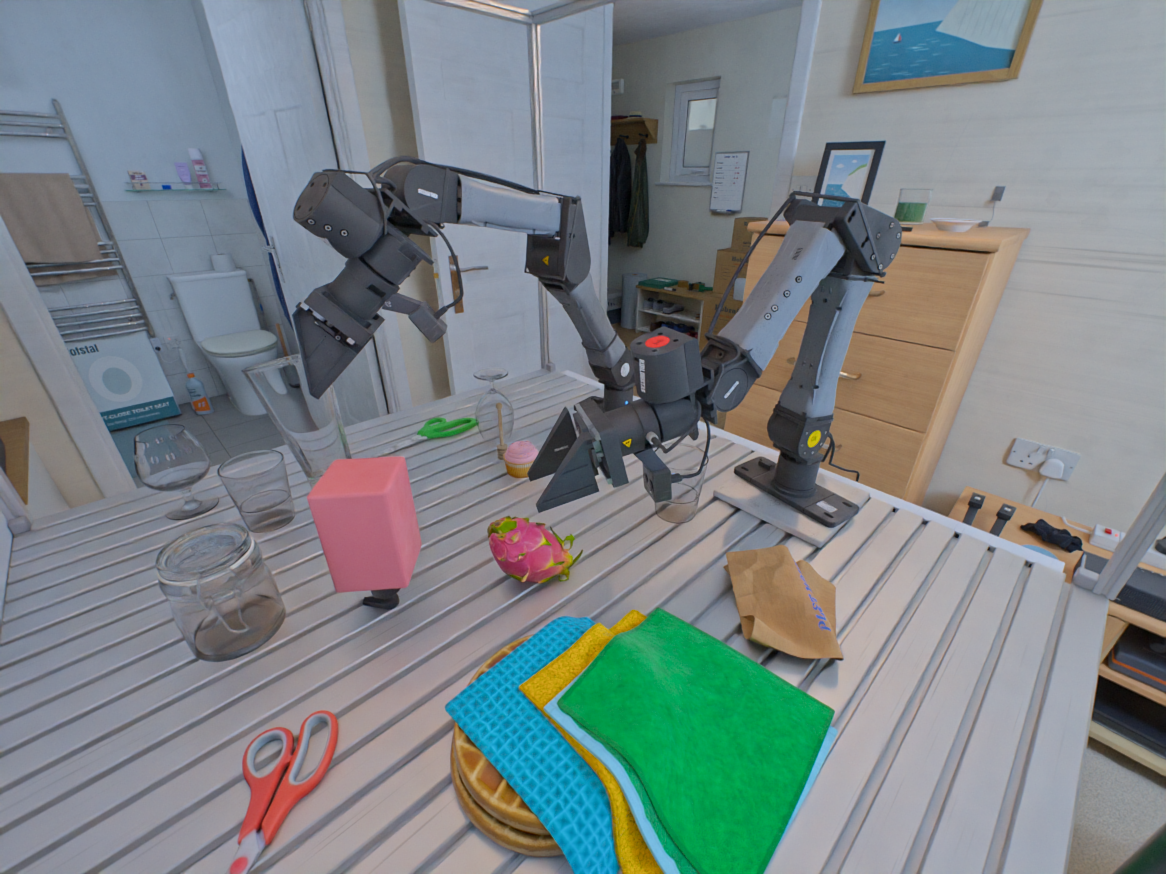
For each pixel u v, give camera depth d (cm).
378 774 42.8
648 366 52.0
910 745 45.2
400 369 209.1
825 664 52.8
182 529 72.0
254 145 216.5
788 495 76.5
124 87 260.8
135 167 273.3
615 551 68.3
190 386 299.9
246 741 45.1
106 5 247.7
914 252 117.8
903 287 121.7
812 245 56.2
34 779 42.2
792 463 74.6
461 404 112.1
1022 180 131.0
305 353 56.3
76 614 58.3
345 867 37.7
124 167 270.3
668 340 53.0
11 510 71.1
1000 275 124.6
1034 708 49.7
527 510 76.6
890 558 67.4
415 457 90.8
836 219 54.7
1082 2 114.6
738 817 39.2
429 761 43.7
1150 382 126.5
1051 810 40.6
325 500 48.2
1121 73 113.9
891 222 58.0
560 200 71.0
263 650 53.8
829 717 47.0
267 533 71.3
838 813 40.3
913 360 125.3
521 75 183.6
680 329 445.6
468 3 89.3
